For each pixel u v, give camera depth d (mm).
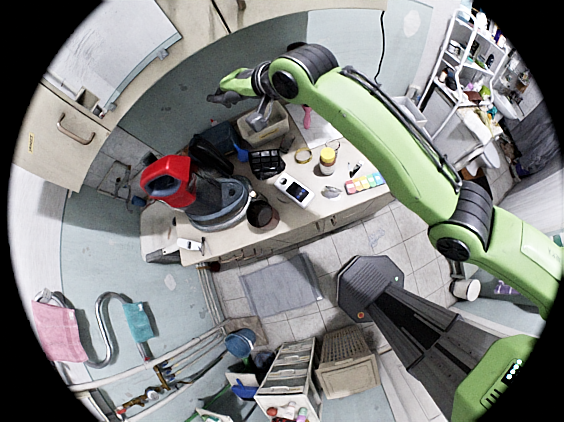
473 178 1077
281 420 418
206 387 688
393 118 125
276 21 303
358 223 1331
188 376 640
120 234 706
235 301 1405
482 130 390
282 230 555
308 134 611
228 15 107
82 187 451
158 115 483
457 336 218
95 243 498
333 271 1291
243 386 759
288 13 125
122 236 718
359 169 542
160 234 995
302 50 118
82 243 404
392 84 661
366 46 429
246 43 364
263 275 1400
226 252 587
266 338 1250
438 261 1070
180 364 626
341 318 1178
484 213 96
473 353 116
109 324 383
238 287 1431
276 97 185
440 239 143
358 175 539
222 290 1457
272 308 1314
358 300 974
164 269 991
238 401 716
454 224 122
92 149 169
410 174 139
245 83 198
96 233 521
